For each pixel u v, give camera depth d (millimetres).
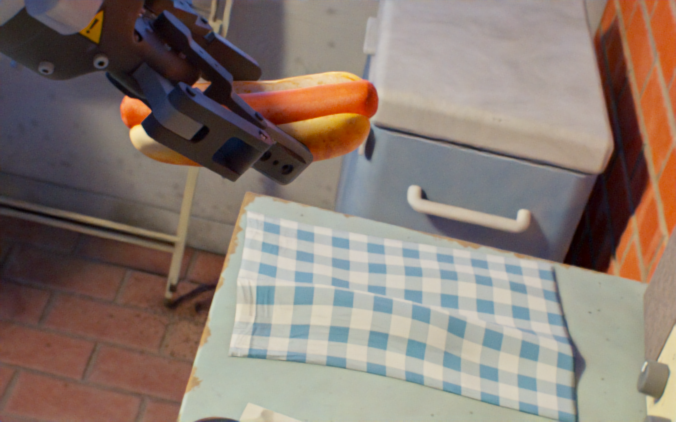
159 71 518
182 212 2126
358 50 2117
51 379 2023
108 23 500
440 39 1598
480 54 1587
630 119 1697
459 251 1041
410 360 911
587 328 994
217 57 621
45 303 2169
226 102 549
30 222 2343
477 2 1717
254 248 984
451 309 974
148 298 2237
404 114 1468
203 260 2361
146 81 518
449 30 1625
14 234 2304
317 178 2274
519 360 934
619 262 1584
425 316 926
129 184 2322
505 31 1660
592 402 921
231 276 952
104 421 1973
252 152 539
